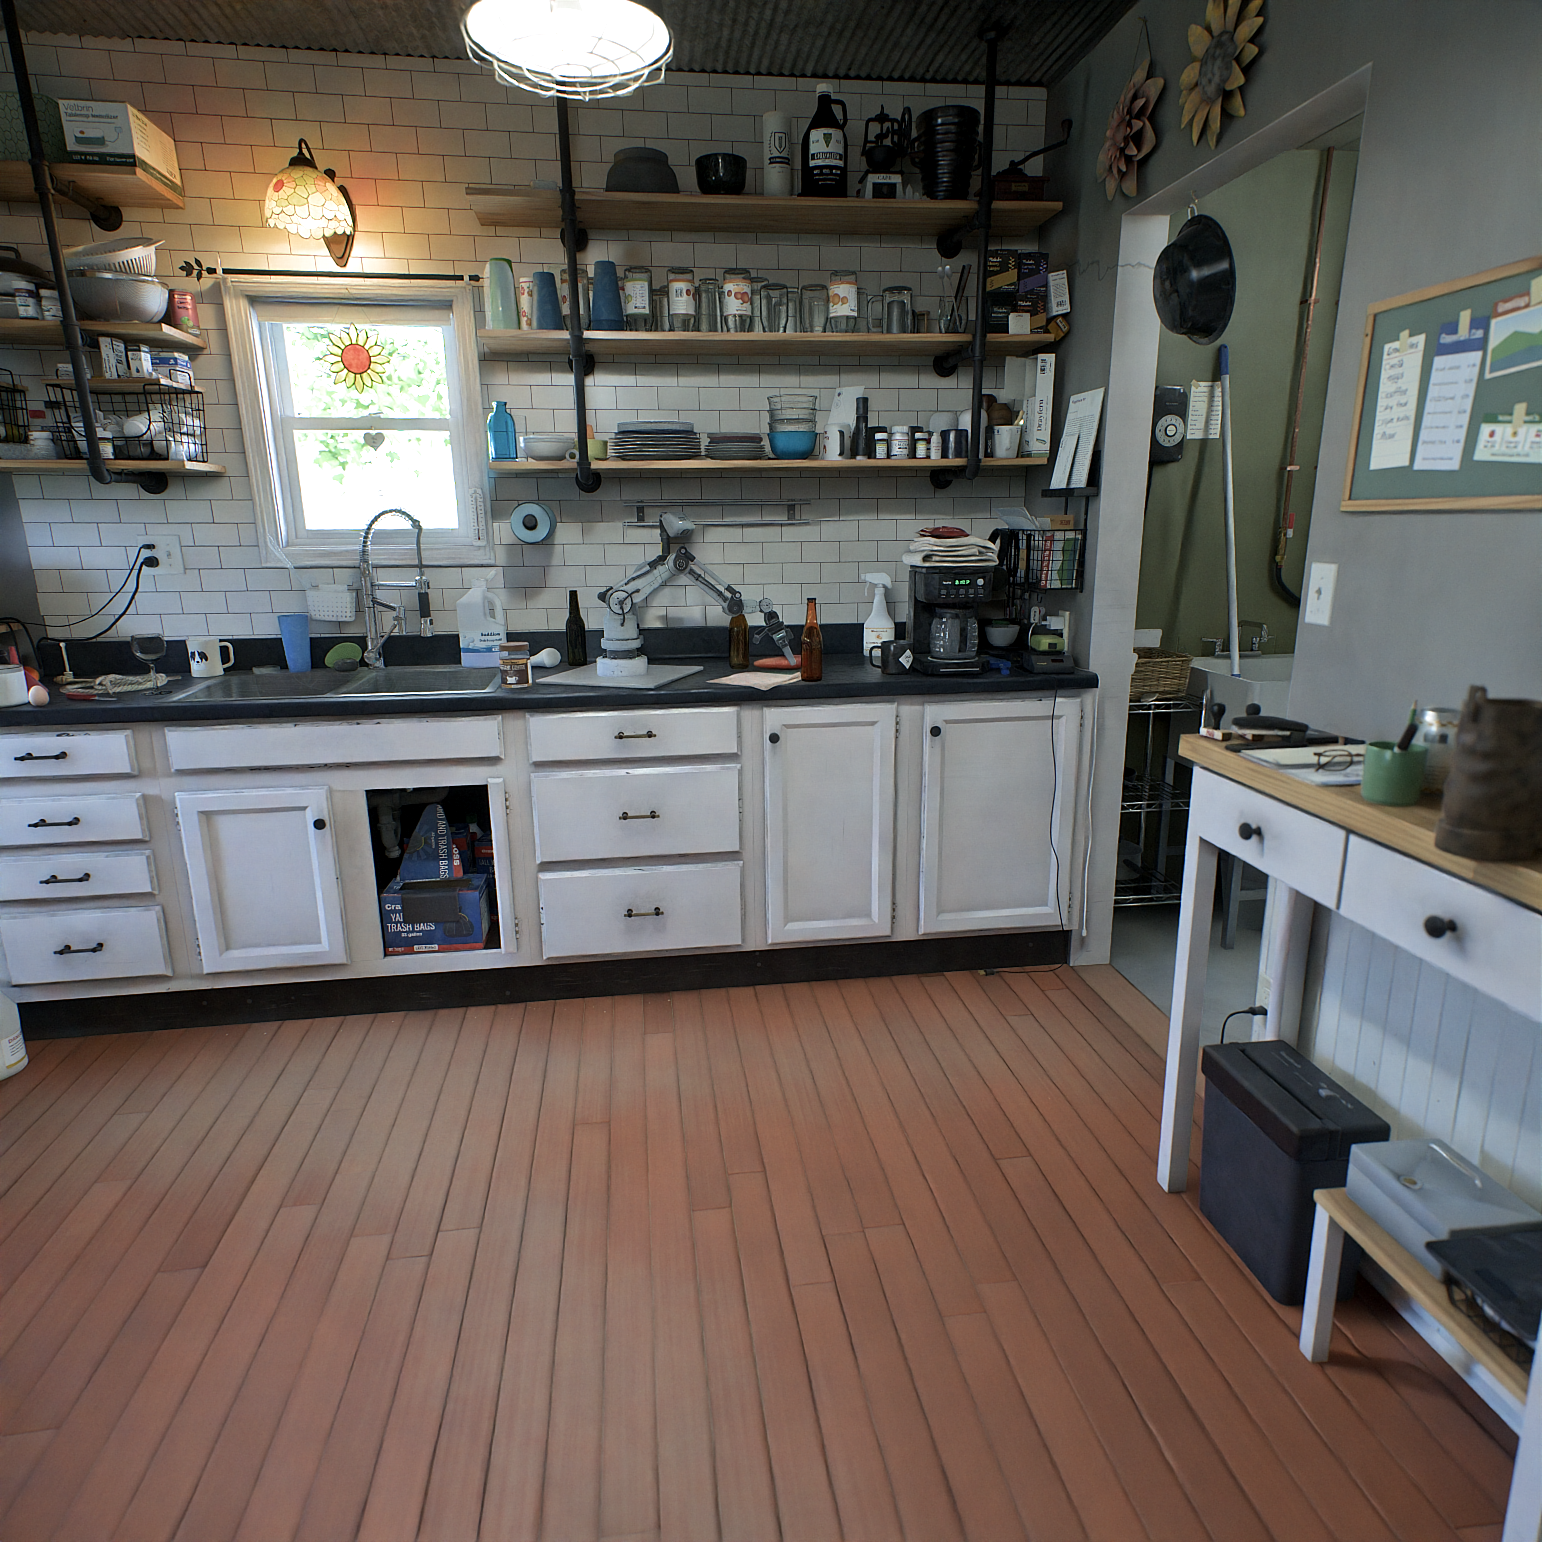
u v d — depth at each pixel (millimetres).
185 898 2752
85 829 2656
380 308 3019
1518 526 1546
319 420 3120
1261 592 3581
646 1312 1847
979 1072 2611
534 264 3032
